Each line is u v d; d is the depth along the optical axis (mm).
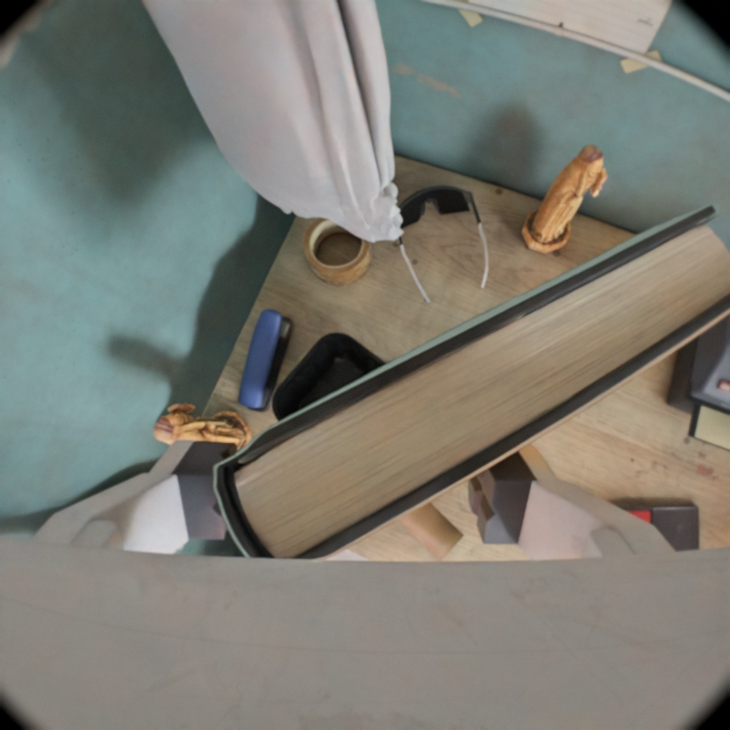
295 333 643
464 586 52
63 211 376
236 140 384
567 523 82
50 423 455
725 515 534
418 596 50
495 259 638
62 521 70
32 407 423
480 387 98
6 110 283
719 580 50
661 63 367
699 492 545
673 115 420
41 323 399
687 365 538
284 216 823
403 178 679
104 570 52
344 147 332
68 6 283
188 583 51
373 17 212
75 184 376
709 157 445
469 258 642
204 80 316
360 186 373
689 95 387
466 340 97
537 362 101
